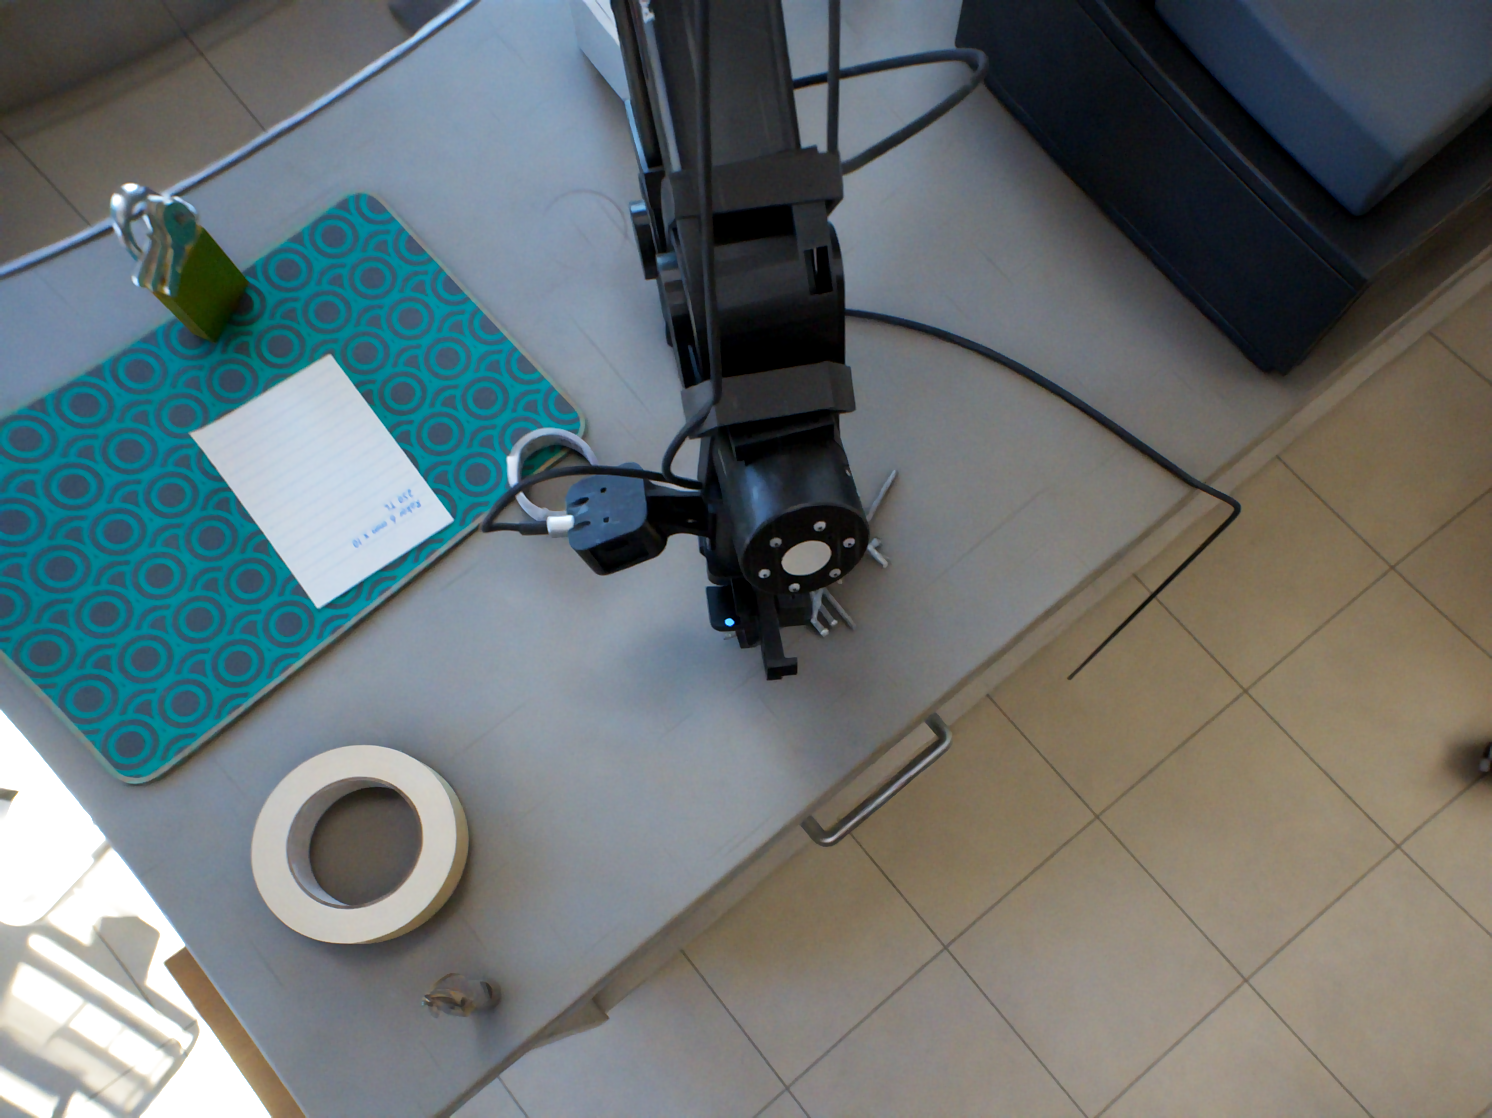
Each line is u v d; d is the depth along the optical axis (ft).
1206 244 2.159
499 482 2.191
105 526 2.164
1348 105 1.856
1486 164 1.968
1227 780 5.251
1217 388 2.254
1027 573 2.167
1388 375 5.709
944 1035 4.986
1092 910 5.113
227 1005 2.083
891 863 5.157
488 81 2.399
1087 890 5.133
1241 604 5.445
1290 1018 5.012
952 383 2.256
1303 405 2.307
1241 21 1.916
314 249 2.298
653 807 2.061
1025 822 5.203
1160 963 5.062
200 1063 4.957
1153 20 2.038
